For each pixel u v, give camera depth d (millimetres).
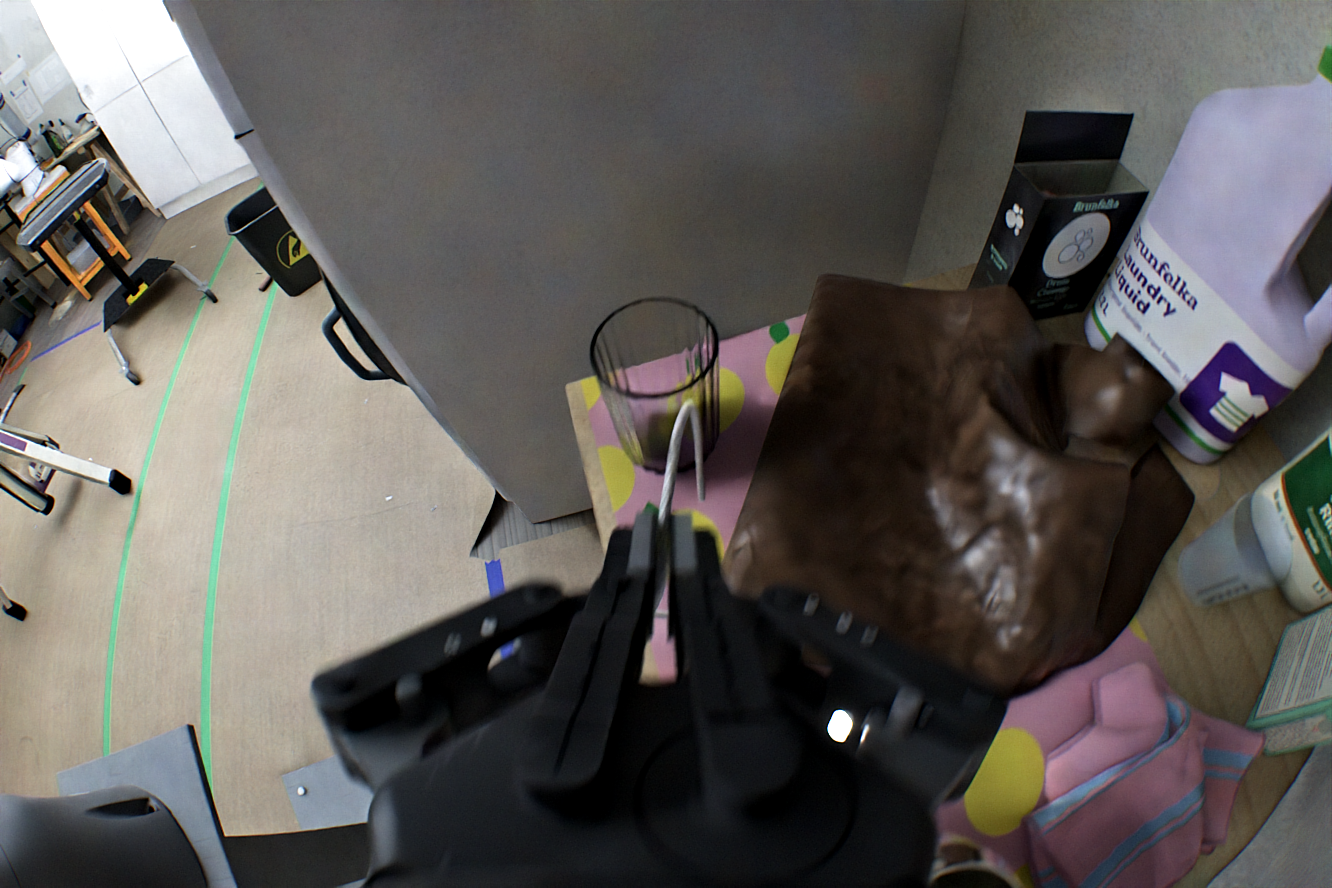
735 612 103
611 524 311
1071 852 126
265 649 953
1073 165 292
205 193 2633
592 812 54
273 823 668
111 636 939
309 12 352
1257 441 245
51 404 1646
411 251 560
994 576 231
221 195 2640
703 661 82
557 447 924
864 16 481
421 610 1017
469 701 89
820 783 58
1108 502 203
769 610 104
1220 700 150
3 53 1706
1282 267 163
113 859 168
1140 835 113
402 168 487
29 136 1921
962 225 645
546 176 540
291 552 1127
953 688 72
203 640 960
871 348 356
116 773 290
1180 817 105
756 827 51
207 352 1686
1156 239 251
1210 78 244
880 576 257
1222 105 176
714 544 142
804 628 96
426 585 1056
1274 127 147
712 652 84
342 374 1512
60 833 142
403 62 413
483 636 93
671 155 560
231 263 2077
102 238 2216
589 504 1127
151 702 826
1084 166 293
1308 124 126
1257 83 202
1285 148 142
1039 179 302
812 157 607
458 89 447
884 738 71
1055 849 132
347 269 550
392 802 52
